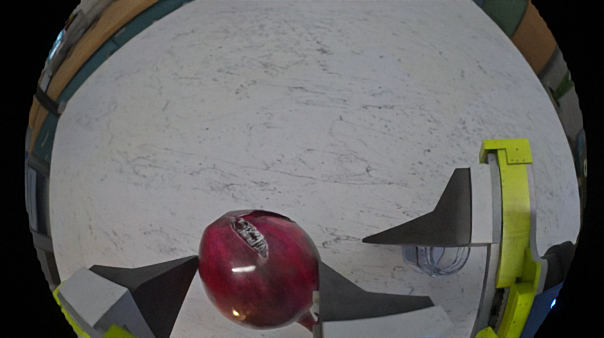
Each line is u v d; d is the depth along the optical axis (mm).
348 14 318
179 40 341
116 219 250
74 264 232
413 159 241
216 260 96
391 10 319
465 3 334
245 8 347
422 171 236
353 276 212
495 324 58
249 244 99
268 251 99
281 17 327
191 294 216
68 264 232
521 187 77
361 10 321
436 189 229
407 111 258
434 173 234
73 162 295
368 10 320
